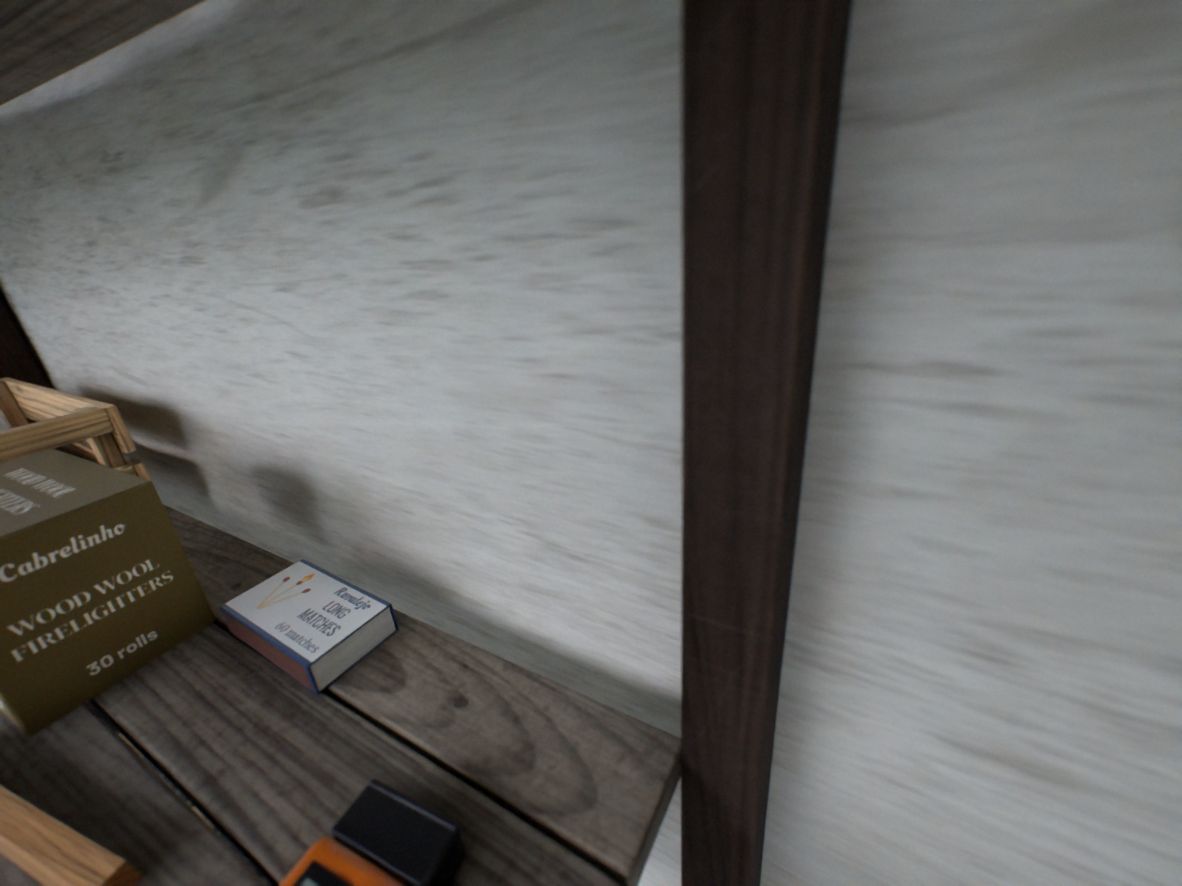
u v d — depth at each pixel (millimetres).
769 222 150
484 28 222
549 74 215
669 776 255
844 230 183
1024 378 173
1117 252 151
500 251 261
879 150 170
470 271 276
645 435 259
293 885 201
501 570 362
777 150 142
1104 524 177
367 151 281
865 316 190
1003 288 167
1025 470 183
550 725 285
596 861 227
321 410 404
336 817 248
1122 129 143
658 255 221
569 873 220
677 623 296
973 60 151
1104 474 172
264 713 305
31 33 271
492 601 383
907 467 202
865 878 296
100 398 659
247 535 584
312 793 259
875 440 204
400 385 342
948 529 203
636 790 249
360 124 277
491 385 300
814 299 174
